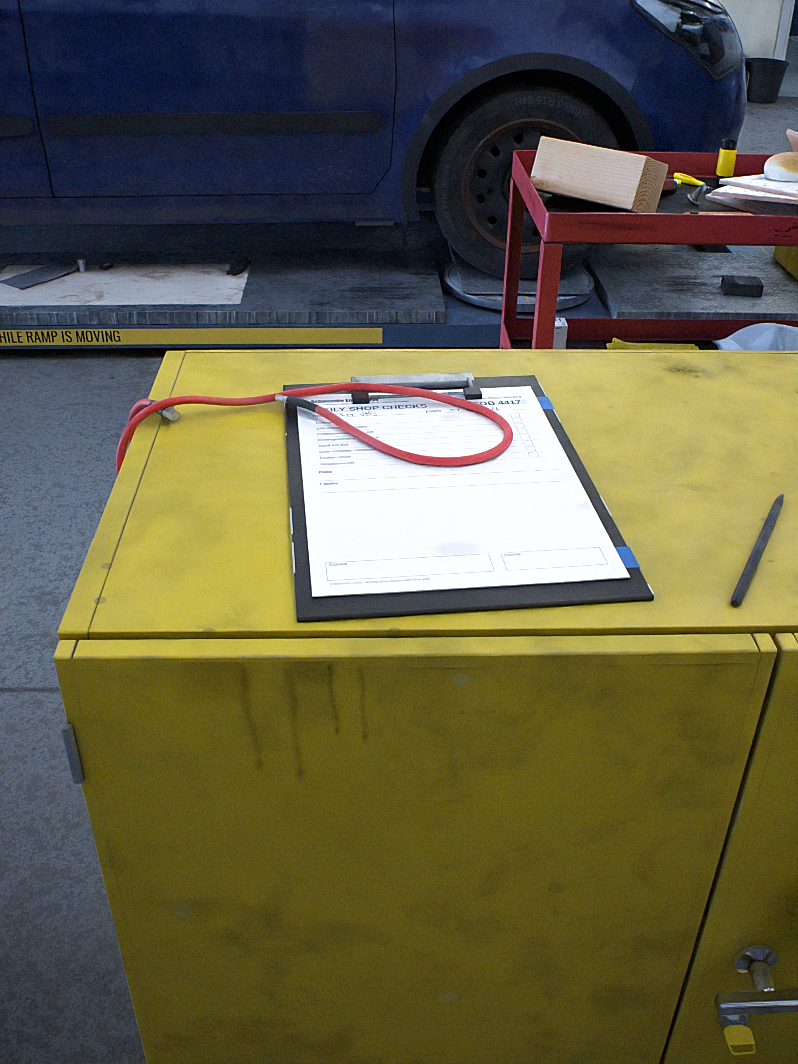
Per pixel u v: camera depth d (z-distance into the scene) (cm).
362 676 64.3
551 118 304.2
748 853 74.6
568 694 65.6
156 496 78.1
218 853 72.9
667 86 300.2
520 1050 87.8
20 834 164.1
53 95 293.5
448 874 74.8
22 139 301.5
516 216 201.6
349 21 285.9
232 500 77.8
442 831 72.2
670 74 298.4
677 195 186.9
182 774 68.5
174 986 81.4
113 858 72.9
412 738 67.3
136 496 78.1
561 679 64.9
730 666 64.8
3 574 223.8
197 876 74.2
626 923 78.5
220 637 65.0
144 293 322.9
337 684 64.6
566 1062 89.0
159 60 289.5
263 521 75.4
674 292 329.3
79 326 312.4
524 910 77.3
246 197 315.4
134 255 354.3
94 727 66.1
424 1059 88.1
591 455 84.2
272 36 287.5
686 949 80.6
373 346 318.7
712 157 196.4
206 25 285.1
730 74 301.1
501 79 327.2
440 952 79.8
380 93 297.2
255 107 297.8
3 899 153.6
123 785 69.0
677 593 68.5
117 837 71.7
